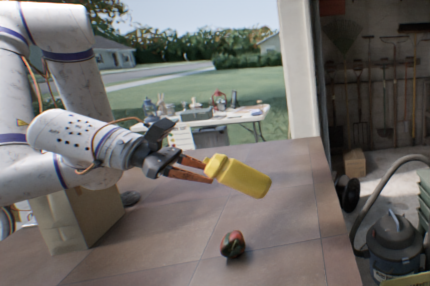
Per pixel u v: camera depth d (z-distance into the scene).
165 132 0.643
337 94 3.237
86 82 0.975
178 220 1.057
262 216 1.056
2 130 0.624
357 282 0.737
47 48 0.873
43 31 0.833
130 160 0.633
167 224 1.035
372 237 1.463
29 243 0.963
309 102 2.344
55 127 0.576
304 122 2.383
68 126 0.587
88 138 0.593
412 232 1.403
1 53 0.722
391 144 3.561
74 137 0.584
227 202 1.169
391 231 1.379
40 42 0.851
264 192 0.731
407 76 3.455
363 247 1.822
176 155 0.706
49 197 0.852
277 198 1.181
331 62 3.136
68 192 0.872
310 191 1.226
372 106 3.366
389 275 1.374
